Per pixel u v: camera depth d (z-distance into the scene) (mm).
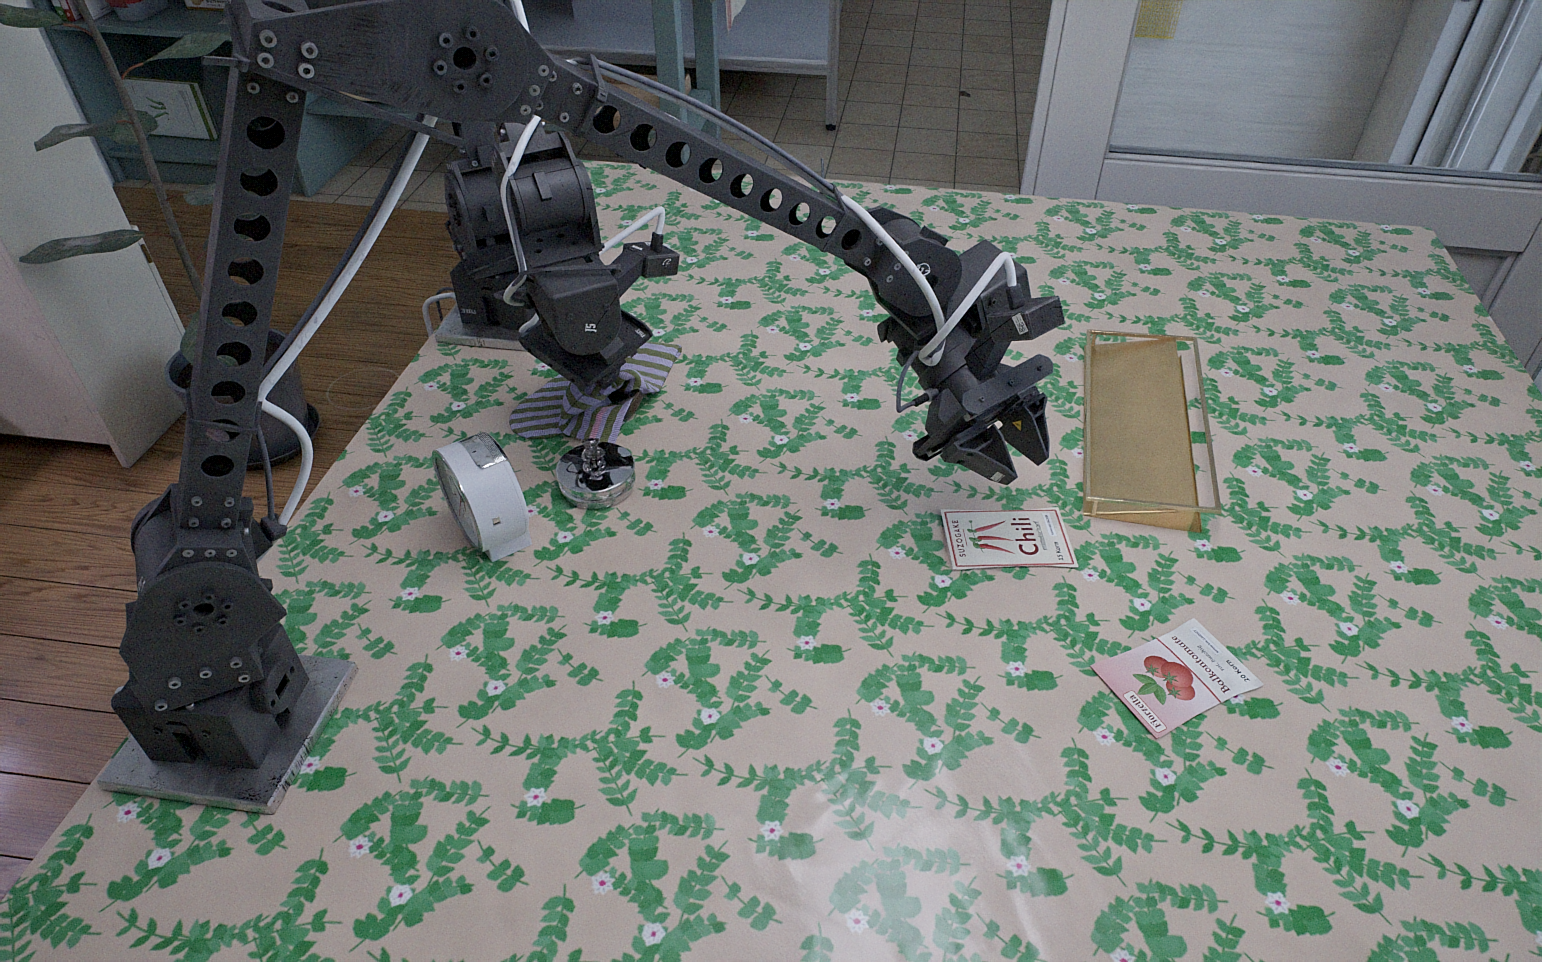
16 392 2005
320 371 2369
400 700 812
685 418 1088
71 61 2856
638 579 913
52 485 2065
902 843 726
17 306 1856
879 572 923
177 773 746
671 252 1026
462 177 1066
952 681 833
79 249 1756
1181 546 954
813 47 3378
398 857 714
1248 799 756
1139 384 1117
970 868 713
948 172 3210
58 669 1723
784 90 3701
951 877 708
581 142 3338
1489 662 856
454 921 680
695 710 809
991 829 735
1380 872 714
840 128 3453
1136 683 830
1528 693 832
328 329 2499
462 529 946
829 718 805
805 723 801
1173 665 843
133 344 2080
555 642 858
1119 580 920
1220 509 946
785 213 721
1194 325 1238
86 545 1940
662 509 982
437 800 747
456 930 676
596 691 821
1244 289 1304
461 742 784
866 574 921
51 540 1949
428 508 978
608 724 798
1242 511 991
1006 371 848
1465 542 963
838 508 986
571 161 885
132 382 2088
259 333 599
